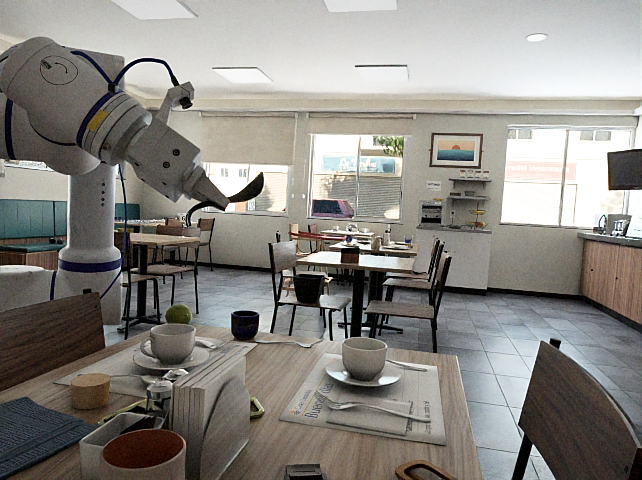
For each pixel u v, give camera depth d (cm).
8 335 97.0
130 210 749.6
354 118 698.8
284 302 303.3
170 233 446.9
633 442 54.9
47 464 56.0
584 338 433.1
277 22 423.9
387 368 91.2
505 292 665.5
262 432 66.8
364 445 64.8
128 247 333.6
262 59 534.2
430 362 102.7
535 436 91.7
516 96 633.1
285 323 426.4
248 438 64.9
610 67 494.8
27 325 101.8
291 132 722.3
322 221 722.2
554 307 580.4
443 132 675.0
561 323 491.5
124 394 77.1
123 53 540.9
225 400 55.5
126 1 391.1
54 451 58.0
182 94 66.9
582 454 71.8
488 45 451.3
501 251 665.1
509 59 487.6
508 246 662.7
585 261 628.0
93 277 124.4
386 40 453.2
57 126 61.8
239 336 111.3
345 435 67.3
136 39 490.6
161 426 52.1
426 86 608.6
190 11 404.9
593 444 68.6
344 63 532.0
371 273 415.8
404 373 94.5
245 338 111.8
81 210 122.2
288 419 71.1
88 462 50.8
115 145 61.7
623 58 465.9
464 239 633.6
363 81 593.2
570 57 471.5
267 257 745.5
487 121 660.8
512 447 218.9
